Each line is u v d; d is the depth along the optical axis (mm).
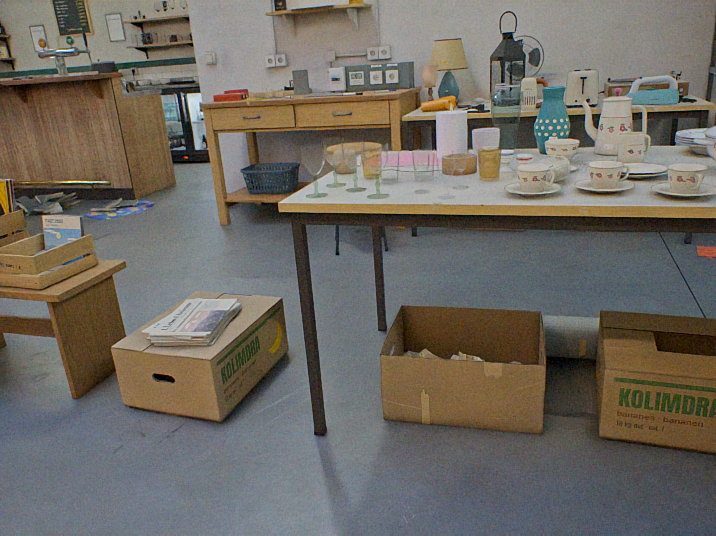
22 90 5218
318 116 3734
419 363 1741
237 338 1944
